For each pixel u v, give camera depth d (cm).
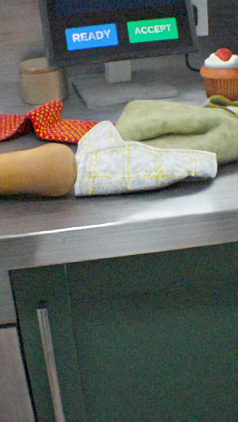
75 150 85.5
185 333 78.0
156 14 102.6
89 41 100.4
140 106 85.3
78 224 66.9
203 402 83.6
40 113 89.5
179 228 67.9
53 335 74.5
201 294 75.9
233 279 74.7
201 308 76.8
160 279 73.2
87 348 77.0
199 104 99.9
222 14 118.1
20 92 112.6
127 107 86.8
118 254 68.2
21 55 116.5
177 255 72.2
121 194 72.6
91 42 100.5
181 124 78.1
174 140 78.3
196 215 67.5
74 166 72.7
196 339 78.7
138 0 101.9
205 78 99.2
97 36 100.6
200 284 74.3
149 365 79.4
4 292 71.4
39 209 70.5
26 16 113.5
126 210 69.0
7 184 71.3
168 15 102.9
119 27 101.4
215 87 98.5
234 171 76.3
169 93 103.4
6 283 71.0
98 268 71.5
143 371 79.7
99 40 100.7
